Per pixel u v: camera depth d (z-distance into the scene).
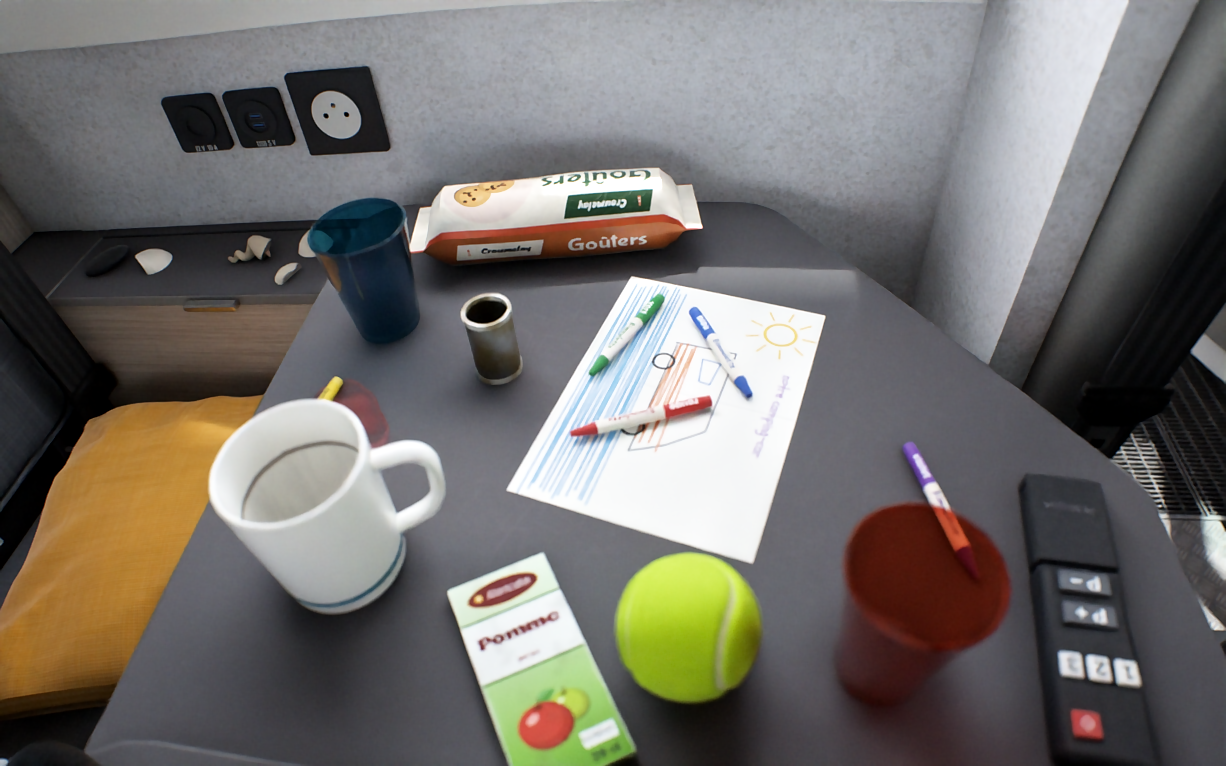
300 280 0.686
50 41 0.597
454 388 0.501
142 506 0.603
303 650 0.376
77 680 0.531
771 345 0.506
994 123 0.527
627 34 0.589
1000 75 0.513
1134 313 0.461
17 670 0.532
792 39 0.576
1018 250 0.489
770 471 0.434
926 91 0.591
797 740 0.328
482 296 0.483
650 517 0.419
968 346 0.588
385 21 0.598
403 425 0.481
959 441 0.438
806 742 0.327
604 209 0.549
